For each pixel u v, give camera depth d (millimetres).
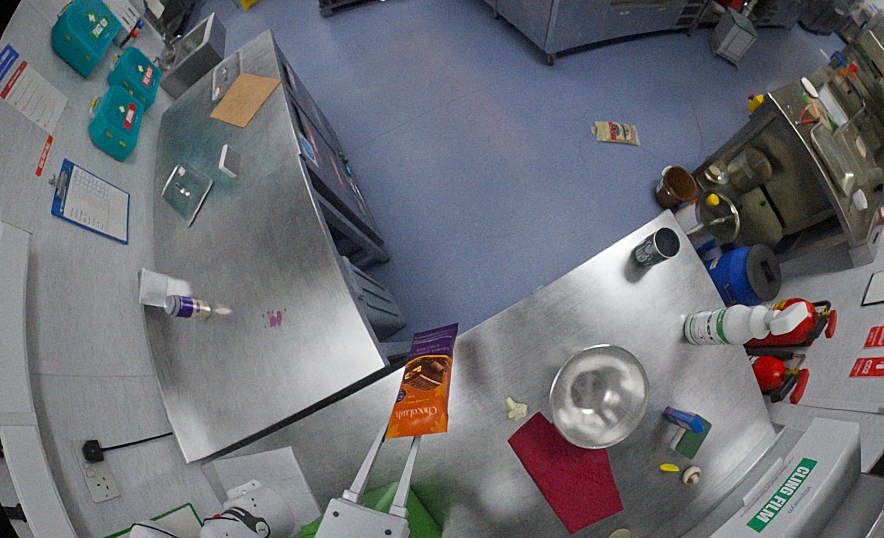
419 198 1641
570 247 1577
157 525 210
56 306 241
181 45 920
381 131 1743
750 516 222
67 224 311
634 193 1646
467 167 1679
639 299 619
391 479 541
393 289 1537
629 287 624
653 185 1659
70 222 321
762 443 502
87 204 395
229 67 840
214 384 564
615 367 568
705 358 587
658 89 1838
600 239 1586
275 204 661
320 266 626
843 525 116
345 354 587
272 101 773
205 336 589
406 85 1826
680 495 516
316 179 860
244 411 553
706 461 532
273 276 622
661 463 539
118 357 417
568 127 1740
